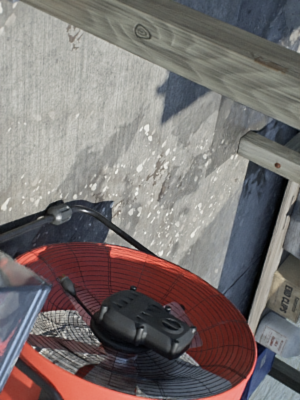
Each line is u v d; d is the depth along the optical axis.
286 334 3.944
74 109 2.110
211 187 3.262
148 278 2.247
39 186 2.143
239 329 2.066
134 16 1.390
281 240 3.598
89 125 2.213
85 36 1.997
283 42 3.170
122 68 2.219
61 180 2.225
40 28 1.832
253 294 4.653
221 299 2.136
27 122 1.959
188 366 1.963
